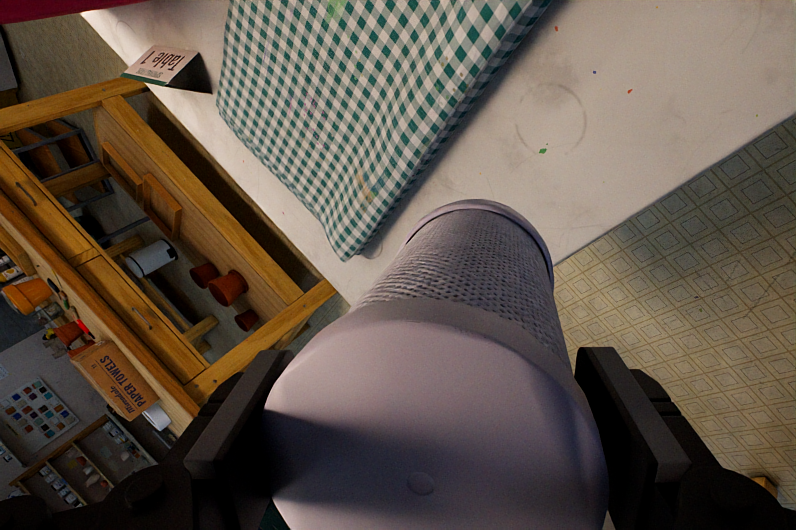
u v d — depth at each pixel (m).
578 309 1.436
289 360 0.105
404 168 0.494
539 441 0.076
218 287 2.131
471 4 0.354
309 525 0.092
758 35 0.293
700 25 0.307
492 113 0.432
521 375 0.072
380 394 0.079
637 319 1.329
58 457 4.938
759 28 0.291
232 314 3.346
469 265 0.109
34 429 4.932
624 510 0.078
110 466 5.109
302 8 0.484
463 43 0.372
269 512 5.057
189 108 0.745
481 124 0.446
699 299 1.185
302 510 0.091
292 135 0.610
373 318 0.077
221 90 0.646
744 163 0.963
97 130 2.288
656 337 1.325
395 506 0.086
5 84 3.159
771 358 1.159
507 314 0.088
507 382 0.073
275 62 0.553
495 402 0.075
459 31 0.370
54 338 3.464
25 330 5.261
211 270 2.338
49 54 2.727
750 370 1.210
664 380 1.392
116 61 2.298
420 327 0.073
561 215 0.449
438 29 0.393
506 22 0.345
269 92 0.590
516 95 0.409
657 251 1.180
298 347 2.952
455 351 0.073
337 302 2.323
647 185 0.385
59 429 5.023
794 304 1.057
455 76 0.393
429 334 0.073
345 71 0.497
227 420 0.082
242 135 0.672
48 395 5.103
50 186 2.338
